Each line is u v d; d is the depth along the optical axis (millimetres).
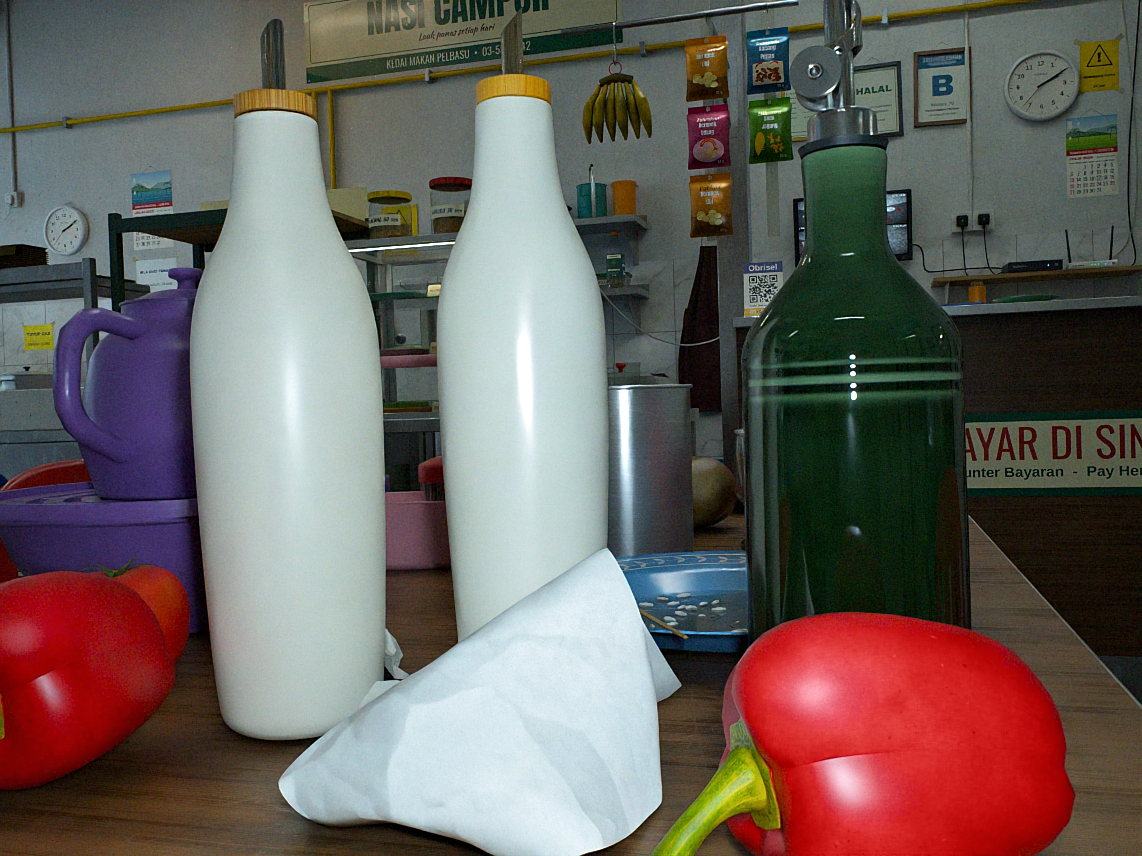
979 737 238
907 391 341
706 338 4822
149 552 567
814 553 347
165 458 611
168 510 554
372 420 408
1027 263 4265
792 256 4742
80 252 5802
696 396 4854
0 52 5911
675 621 571
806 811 231
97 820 329
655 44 4845
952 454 350
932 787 229
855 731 231
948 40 4533
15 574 1126
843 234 364
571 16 4989
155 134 5647
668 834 249
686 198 4866
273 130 399
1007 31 4467
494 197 434
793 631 245
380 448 415
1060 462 2439
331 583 391
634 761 311
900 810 227
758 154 2671
